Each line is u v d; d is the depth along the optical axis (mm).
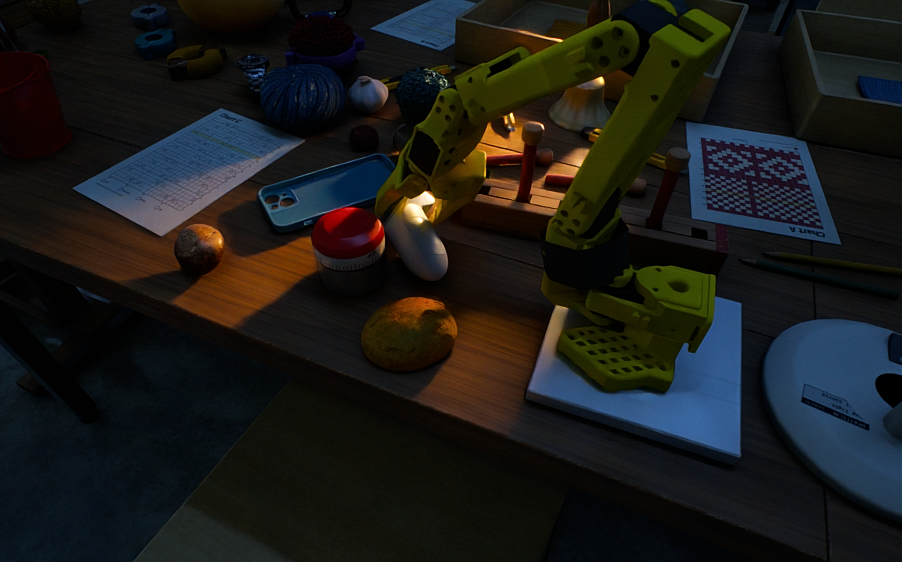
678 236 500
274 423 708
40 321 1381
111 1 975
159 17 889
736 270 518
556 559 1011
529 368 435
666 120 312
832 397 387
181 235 488
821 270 521
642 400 398
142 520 1043
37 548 1004
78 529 1029
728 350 432
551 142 670
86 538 1018
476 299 485
